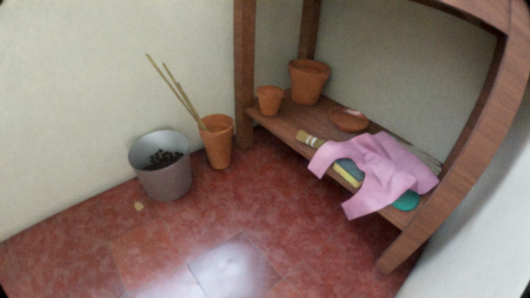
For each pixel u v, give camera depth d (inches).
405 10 24.28
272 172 34.82
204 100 33.88
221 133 29.63
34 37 14.08
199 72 30.80
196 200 29.84
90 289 17.99
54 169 22.46
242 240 25.61
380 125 32.44
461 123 23.88
